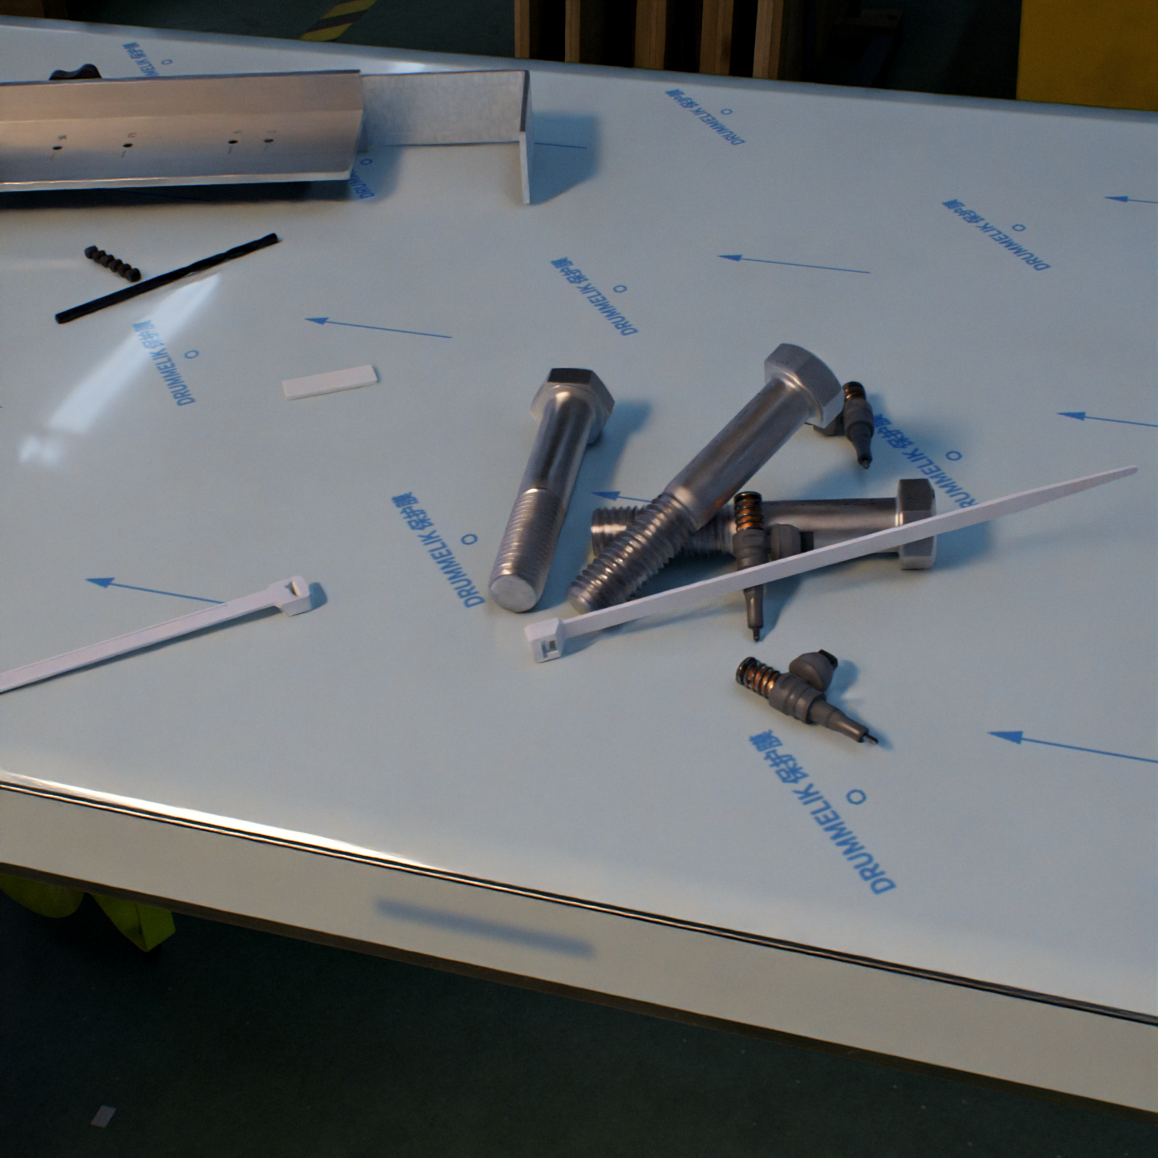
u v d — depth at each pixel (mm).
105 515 667
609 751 560
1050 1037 487
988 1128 1587
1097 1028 480
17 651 608
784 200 838
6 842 574
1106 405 696
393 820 540
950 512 597
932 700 572
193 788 554
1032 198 830
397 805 545
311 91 877
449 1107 1628
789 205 834
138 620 619
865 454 662
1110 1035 480
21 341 766
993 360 724
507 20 3608
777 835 530
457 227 830
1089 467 665
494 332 757
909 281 776
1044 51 2794
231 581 633
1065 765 547
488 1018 1703
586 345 746
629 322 759
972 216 819
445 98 881
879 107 912
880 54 3283
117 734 575
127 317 779
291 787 553
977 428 688
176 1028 1710
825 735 561
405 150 895
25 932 1811
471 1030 1693
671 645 597
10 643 612
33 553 650
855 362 727
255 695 586
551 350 744
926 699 572
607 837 532
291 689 588
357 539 649
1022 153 865
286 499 670
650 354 738
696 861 523
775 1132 1593
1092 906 504
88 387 736
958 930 499
